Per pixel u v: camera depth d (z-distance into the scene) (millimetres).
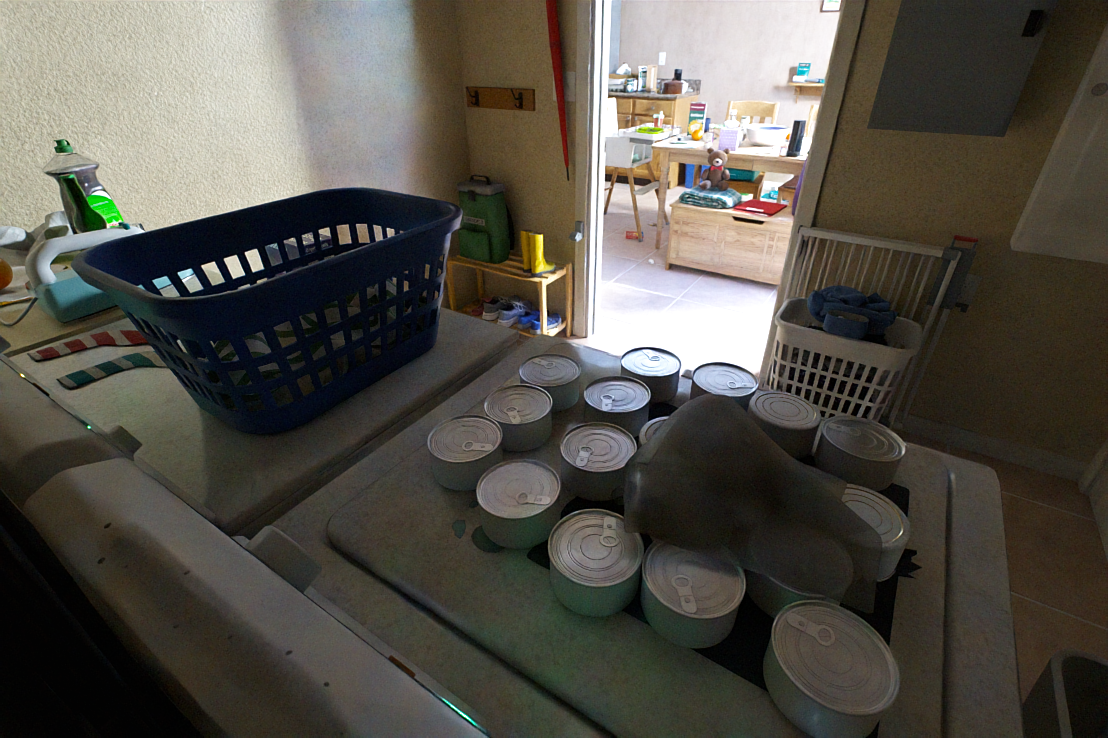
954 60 1530
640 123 5453
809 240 1987
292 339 817
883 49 1681
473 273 3046
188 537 359
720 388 702
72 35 1401
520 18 2280
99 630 1009
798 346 1833
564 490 604
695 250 3513
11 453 433
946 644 470
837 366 1832
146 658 359
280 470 660
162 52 1570
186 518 377
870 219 1905
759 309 3146
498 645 457
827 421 636
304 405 715
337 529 562
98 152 1510
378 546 541
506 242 2685
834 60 1750
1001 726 409
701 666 433
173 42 1586
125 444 560
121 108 1526
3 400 492
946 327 1925
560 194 2559
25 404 492
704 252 3486
